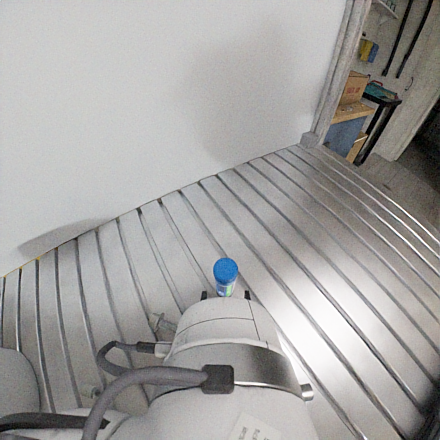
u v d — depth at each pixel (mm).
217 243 299
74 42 125
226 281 166
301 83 336
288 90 335
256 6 182
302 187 379
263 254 280
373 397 148
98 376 169
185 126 282
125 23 138
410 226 305
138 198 332
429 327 182
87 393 144
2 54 89
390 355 171
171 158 312
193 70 220
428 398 121
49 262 266
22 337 182
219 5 165
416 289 223
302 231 307
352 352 183
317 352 189
